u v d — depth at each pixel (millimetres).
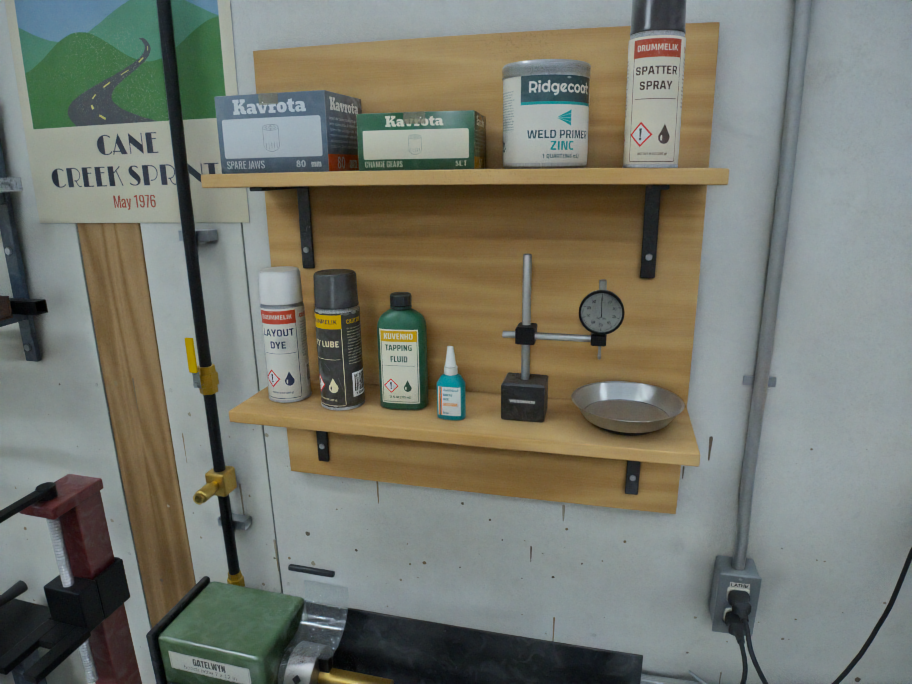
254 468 1145
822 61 756
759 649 995
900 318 813
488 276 915
